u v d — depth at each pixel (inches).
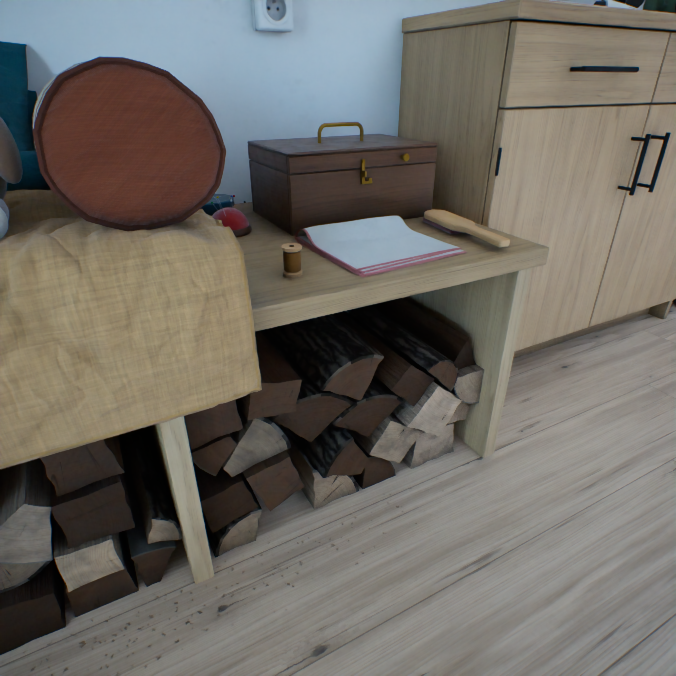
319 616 27.20
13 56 30.05
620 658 25.23
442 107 39.63
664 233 51.25
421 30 39.55
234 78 37.48
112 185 17.83
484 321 34.81
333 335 32.62
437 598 28.15
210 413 26.24
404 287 25.81
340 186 32.54
